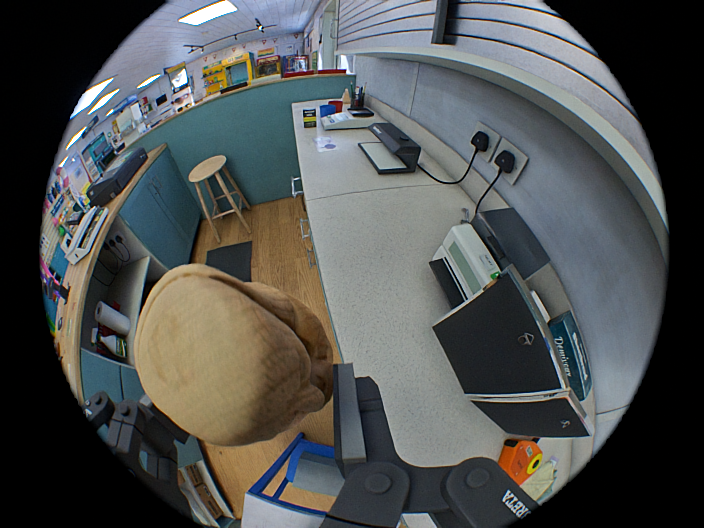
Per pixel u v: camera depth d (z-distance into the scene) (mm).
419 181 519
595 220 157
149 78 1270
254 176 1470
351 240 386
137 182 610
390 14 204
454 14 109
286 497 427
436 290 333
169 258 950
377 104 863
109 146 1651
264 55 3168
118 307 519
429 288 335
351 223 411
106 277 564
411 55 267
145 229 711
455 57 156
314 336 65
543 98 100
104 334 391
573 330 172
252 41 2605
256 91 902
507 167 328
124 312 531
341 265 353
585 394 92
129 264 705
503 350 151
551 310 275
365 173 522
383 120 828
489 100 311
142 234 678
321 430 774
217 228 1536
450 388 234
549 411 82
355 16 321
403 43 231
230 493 327
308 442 640
